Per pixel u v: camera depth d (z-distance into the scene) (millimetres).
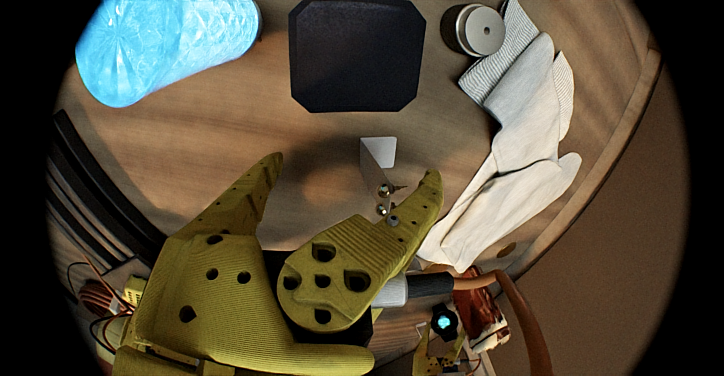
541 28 110
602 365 126
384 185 110
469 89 133
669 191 105
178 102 105
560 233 266
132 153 112
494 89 131
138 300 130
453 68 127
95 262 120
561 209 270
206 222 65
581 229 227
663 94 103
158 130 110
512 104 124
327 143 146
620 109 169
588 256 207
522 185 196
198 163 133
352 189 173
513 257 325
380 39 76
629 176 164
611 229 182
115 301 189
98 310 231
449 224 215
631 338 106
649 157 135
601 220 199
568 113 148
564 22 105
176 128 114
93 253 112
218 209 71
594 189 221
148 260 136
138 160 117
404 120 145
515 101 123
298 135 138
